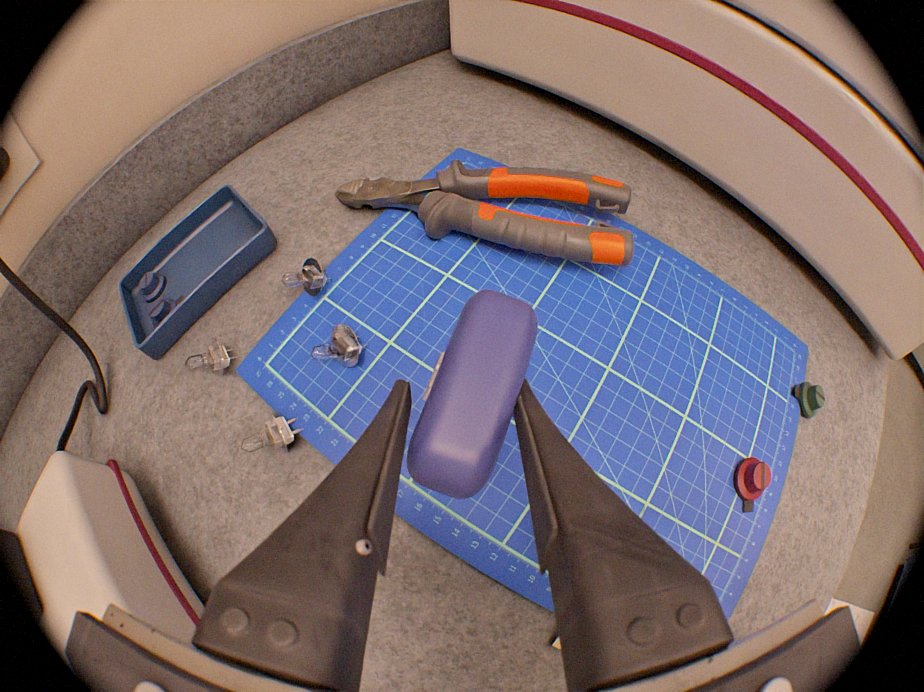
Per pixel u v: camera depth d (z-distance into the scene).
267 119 0.280
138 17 0.119
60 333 0.208
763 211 0.209
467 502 0.156
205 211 0.233
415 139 0.274
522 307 0.107
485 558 0.145
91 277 0.218
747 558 0.131
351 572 0.050
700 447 0.161
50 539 0.073
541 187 0.211
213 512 0.154
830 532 0.128
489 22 0.255
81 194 0.171
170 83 0.190
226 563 0.142
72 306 0.211
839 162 0.128
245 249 0.204
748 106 0.162
